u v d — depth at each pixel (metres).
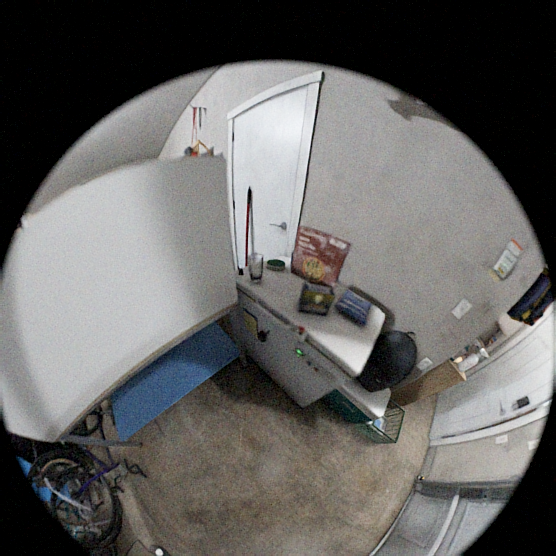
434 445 0.760
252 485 0.754
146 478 0.593
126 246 0.202
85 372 0.238
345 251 0.507
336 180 0.445
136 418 0.728
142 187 0.129
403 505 0.495
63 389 0.156
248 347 1.252
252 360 1.409
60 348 0.135
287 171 0.549
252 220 1.058
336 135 0.221
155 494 0.530
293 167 0.507
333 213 0.608
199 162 0.164
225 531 0.467
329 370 0.573
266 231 1.049
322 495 0.708
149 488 0.545
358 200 0.460
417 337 0.641
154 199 0.174
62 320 0.125
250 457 0.892
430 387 0.690
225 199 0.303
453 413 0.747
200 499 0.614
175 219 0.255
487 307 0.208
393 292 0.644
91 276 0.162
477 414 0.422
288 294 0.675
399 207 0.343
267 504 0.662
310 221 0.744
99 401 0.333
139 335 0.389
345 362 0.475
